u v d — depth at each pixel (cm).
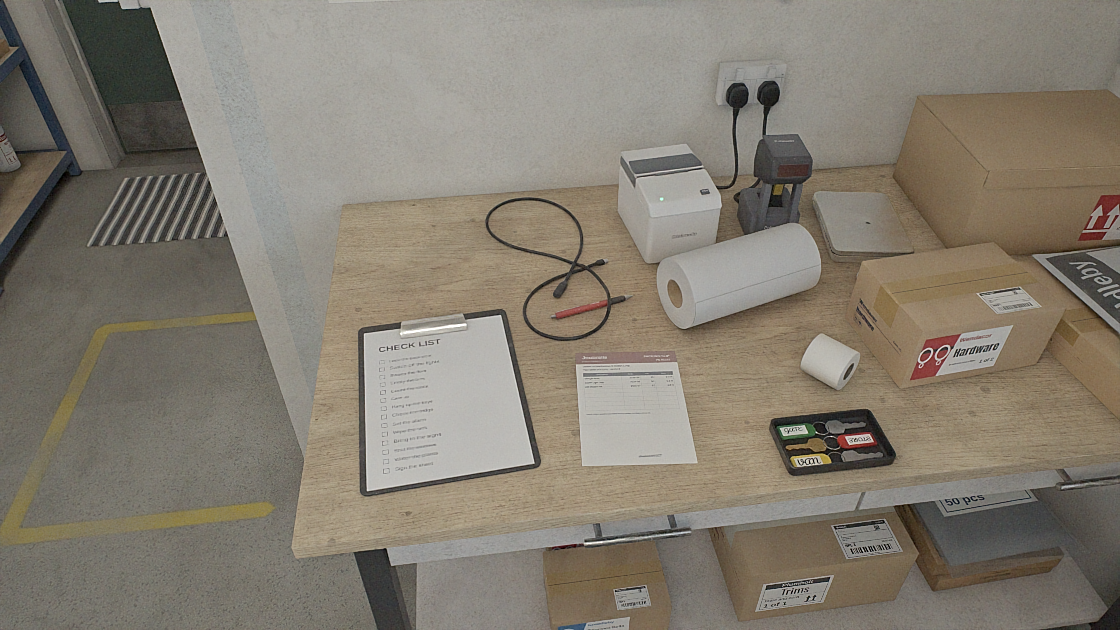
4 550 193.3
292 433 221.8
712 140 149.0
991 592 159.6
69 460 214.8
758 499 96.9
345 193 145.9
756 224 133.6
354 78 132.1
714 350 115.8
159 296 269.3
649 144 147.8
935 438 102.7
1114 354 105.8
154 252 289.2
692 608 157.2
